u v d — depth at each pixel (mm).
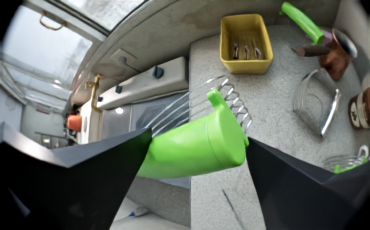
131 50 339
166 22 246
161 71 347
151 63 428
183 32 285
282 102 181
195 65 293
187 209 987
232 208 170
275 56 201
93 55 324
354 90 73
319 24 129
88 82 397
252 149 61
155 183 1250
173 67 342
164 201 1132
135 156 52
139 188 1353
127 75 501
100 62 367
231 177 194
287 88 180
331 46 85
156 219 1018
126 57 359
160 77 356
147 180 1316
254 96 210
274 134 177
